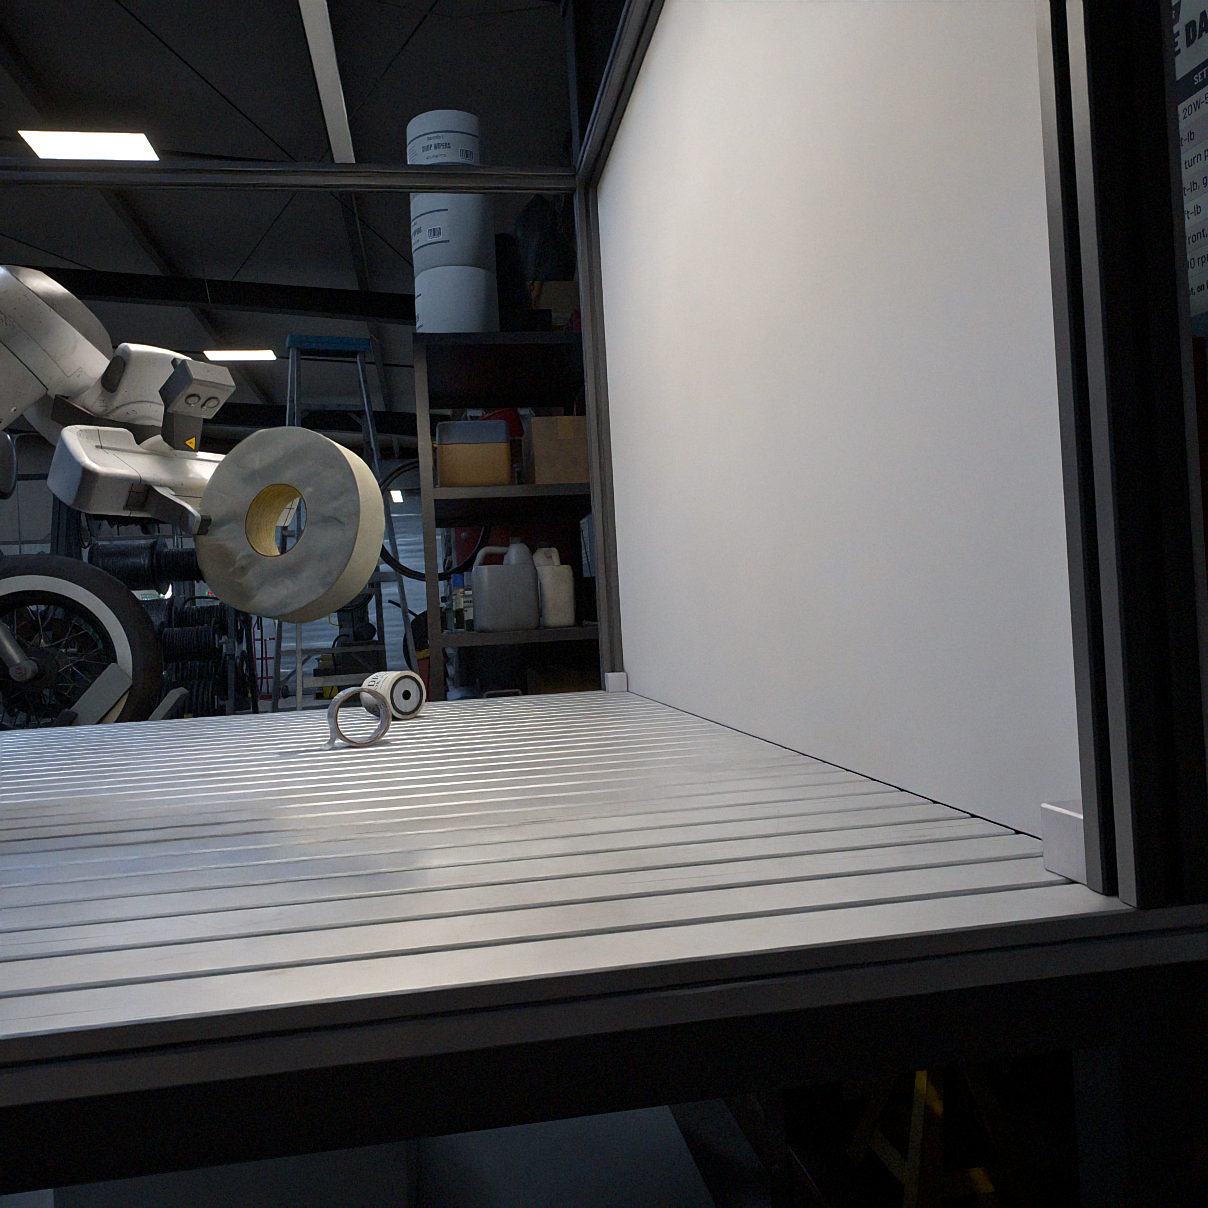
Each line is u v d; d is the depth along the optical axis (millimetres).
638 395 1726
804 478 981
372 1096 427
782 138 991
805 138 933
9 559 2883
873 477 828
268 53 4959
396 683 1624
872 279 810
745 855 622
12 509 15143
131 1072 403
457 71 4991
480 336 2943
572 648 4082
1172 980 488
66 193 6648
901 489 780
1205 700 482
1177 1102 487
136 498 799
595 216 2011
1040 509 603
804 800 785
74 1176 408
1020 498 623
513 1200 1321
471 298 3052
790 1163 1435
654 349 1588
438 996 427
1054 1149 1378
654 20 1455
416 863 649
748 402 1139
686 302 1382
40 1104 407
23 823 874
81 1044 404
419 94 5247
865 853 610
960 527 696
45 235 7313
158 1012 415
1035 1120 1456
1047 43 508
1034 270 596
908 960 461
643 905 528
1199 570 483
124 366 842
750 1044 454
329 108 1730
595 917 512
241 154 5962
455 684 4002
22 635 2980
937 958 461
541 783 934
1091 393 489
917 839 638
